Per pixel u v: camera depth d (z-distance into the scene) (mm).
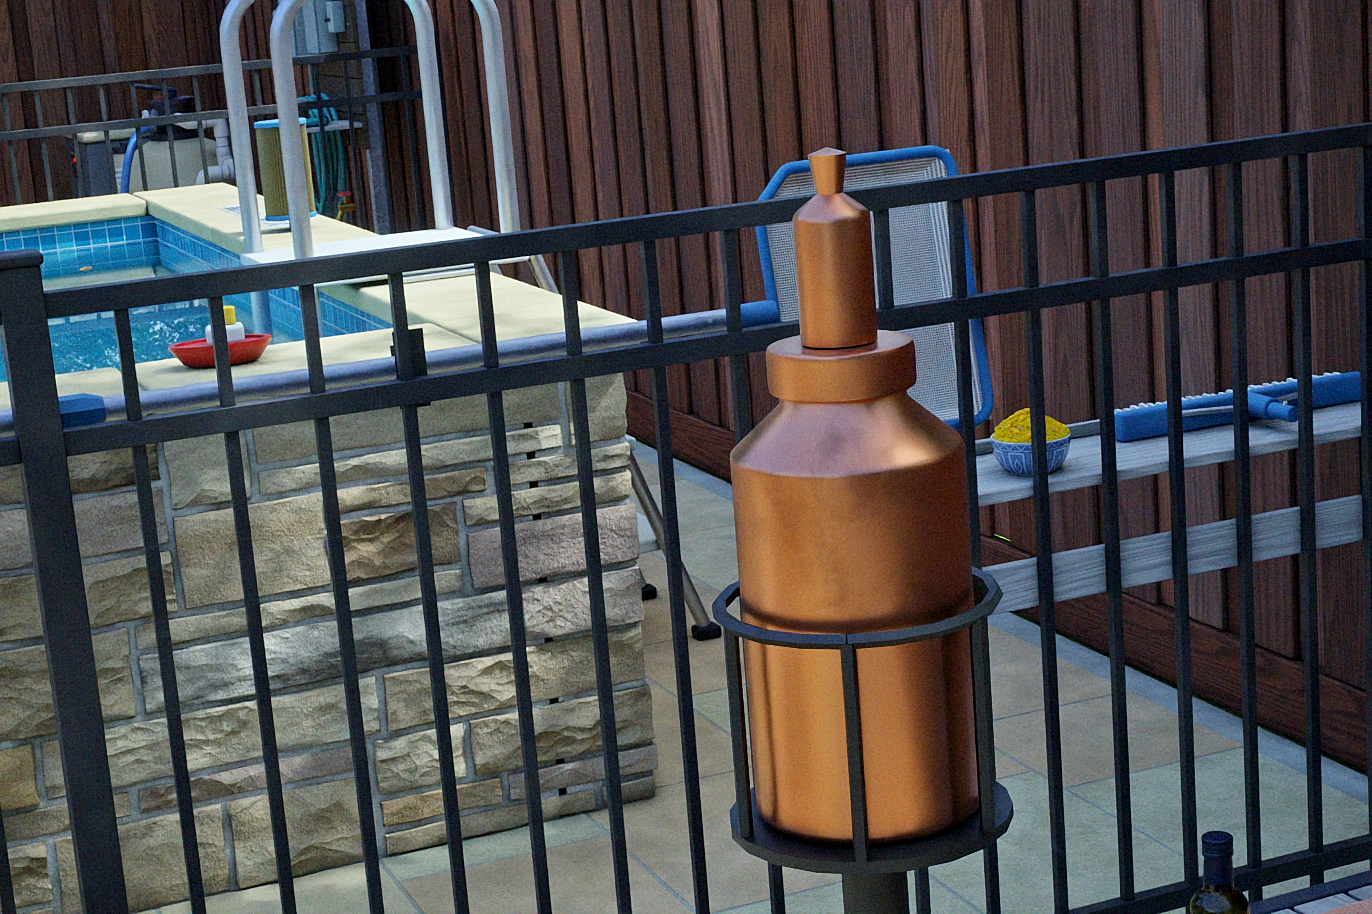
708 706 4992
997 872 3414
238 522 2903
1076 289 3293
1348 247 3455
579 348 3033
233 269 2844
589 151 7718
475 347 3040
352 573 4182
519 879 4155
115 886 2905
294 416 2902
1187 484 4754
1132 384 4887
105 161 12182
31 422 2772
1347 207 4153
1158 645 4933
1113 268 4886
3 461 2779
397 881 4196
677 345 3079
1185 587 3454
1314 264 3437
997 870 3413
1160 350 4800
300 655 4172
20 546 3959
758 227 3192
